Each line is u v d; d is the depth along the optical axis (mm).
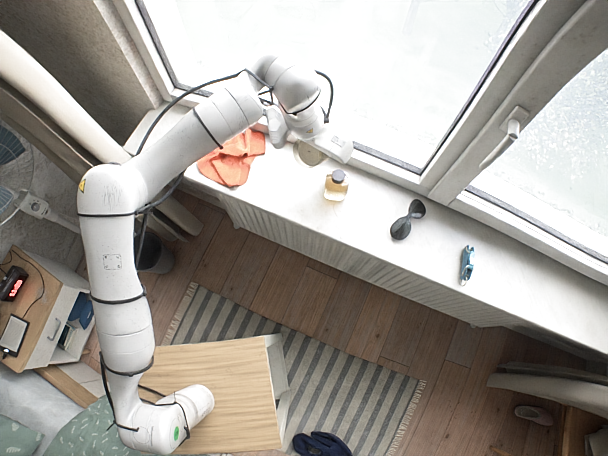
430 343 1560
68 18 666
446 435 1392
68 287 1170
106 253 386
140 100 982
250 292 1652
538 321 776
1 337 1014
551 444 1345
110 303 395
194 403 626
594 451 924
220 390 763
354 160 893
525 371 1277
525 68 396
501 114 482
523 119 452
